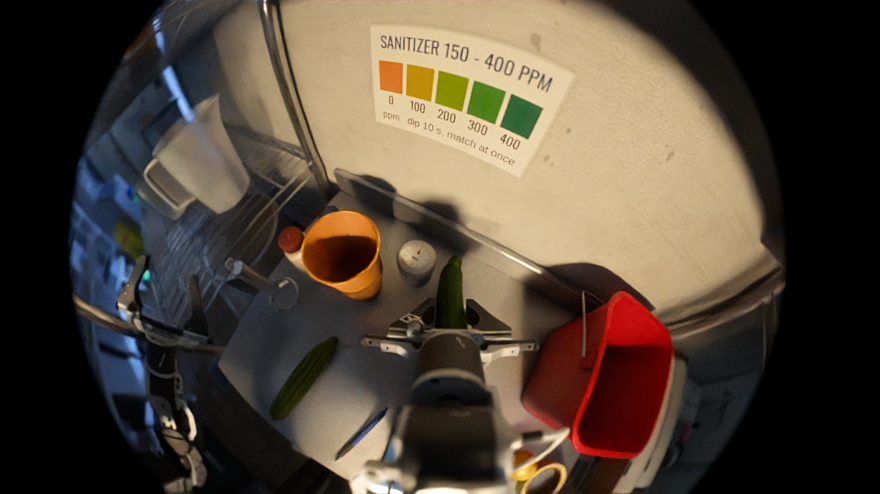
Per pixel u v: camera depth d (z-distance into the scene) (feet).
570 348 0.757
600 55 0.261
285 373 0.854
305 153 1.128
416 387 0.403
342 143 1.050
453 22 0.371
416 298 1.127
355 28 0.461
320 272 0.771
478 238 1.102
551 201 0.725
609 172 0.496
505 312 1.127
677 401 0.504
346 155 1.127
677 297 0.586
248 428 2.248
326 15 0.420
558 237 0.845
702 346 0.568
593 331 0.660
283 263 1.135
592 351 0.570
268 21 0.378
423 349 0.533
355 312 1.060
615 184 0.510
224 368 0.772
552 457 0.708
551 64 0.352
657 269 0.596
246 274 0.694
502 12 0.297
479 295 1.163
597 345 0.586
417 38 0.440
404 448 0.227
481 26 0.355
